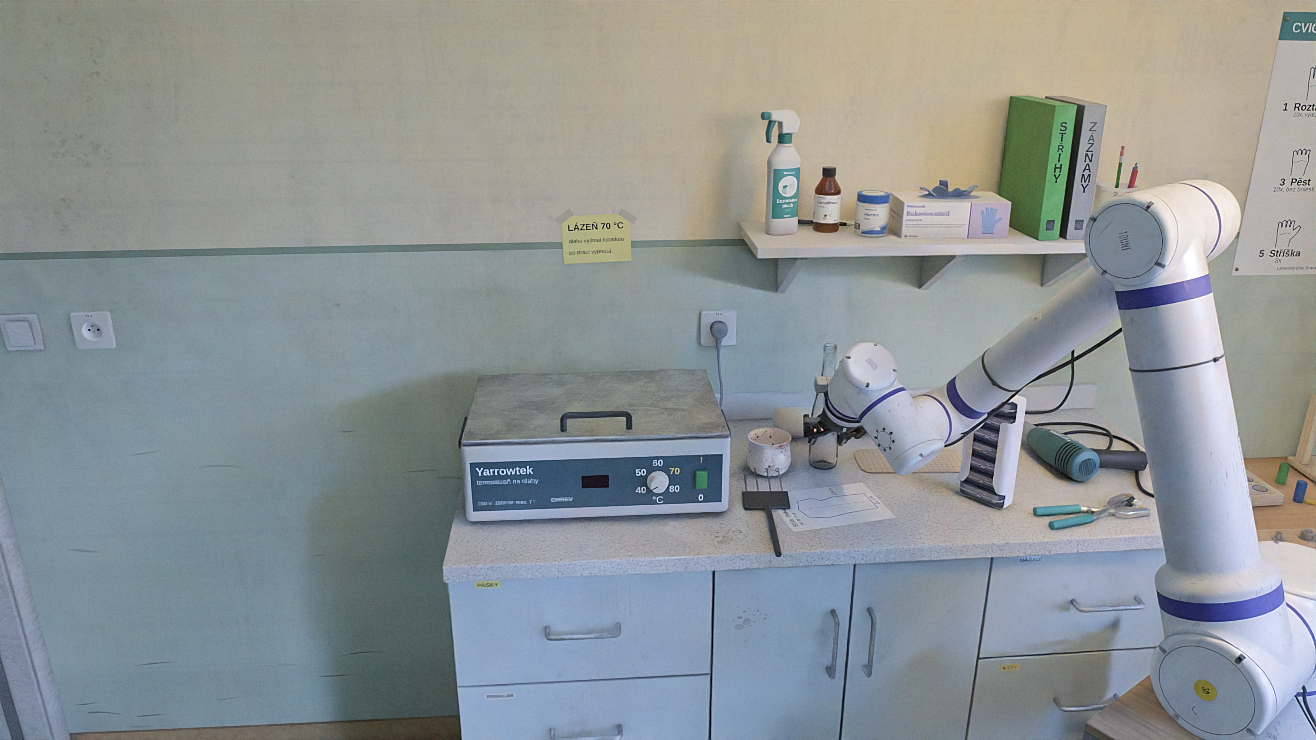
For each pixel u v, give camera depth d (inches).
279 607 93.89
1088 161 76.71
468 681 71.55
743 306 87.49
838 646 73.37
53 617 92.17
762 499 74.97
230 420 86.94
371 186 81.01
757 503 74.58
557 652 71.35
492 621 69.96
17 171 78.06
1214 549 50.78
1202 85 84.19
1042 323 62.21
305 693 97.52
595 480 71.09
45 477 87.25
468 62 78.33
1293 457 95.69
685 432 70.85
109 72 76.16
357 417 87.90
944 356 90.91
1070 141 76.05
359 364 86.21
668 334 87.78
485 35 77.74
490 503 71.02
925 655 74.39
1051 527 71.60
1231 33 82.84
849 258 86.82
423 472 90.33
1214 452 50.25
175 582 92.01
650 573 68.37
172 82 76.84
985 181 85.47
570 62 79.02
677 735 74.93
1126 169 86.21
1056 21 81.24
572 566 67.57
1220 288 91.01
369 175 80.69
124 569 91.08
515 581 68.99
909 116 82.93
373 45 77.25
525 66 78.82
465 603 69.25
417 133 79.88
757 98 81.31
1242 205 88.34
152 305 82.79
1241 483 50.73
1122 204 49.70
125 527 89.62
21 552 89.57
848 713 75.66
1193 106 84.76
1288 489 91.12
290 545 91.71
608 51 78.99
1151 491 77.29
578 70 79.29
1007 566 72.24
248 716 97.89
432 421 88.67
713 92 80.83
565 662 71.71
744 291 87.02
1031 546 70.36
